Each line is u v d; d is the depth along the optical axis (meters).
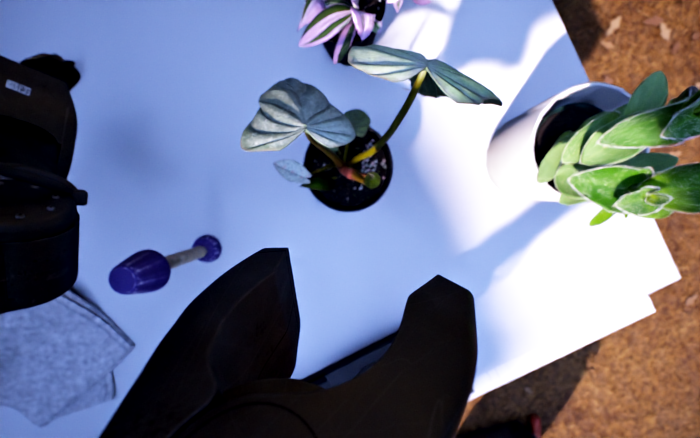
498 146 0.372
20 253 0.185
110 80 0.427
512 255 0.435
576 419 1.280
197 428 0.070
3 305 0.192
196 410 0.074
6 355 0.414
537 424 1.245
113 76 0.426
